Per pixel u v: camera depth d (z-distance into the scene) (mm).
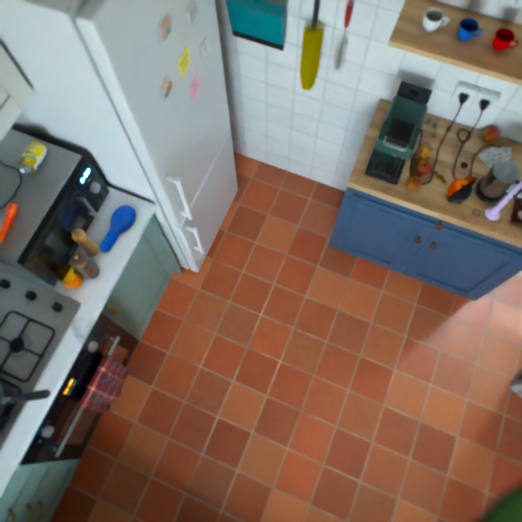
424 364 2617
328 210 2960
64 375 1762
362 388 2581
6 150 1779
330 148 2660
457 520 2349
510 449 2456
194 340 2697
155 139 1632
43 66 1370
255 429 2522
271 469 2452
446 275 2507
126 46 1269
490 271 2280
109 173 1923
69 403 1888
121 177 1908
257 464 2462
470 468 2429
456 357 2626
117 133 1565
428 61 1879
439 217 1973
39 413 1704
